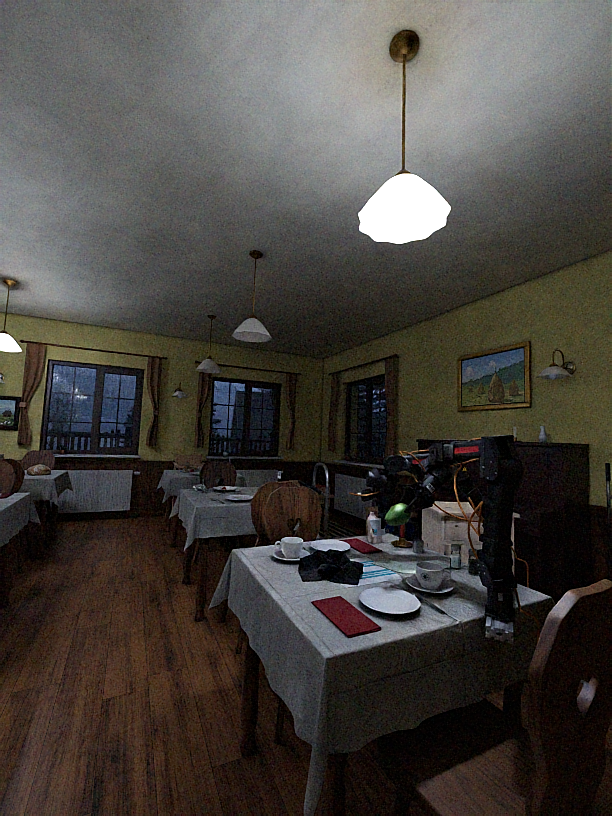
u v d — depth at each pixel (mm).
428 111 1616
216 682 1780
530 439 3143
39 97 1604
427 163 1924
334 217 2432
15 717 1501
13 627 2188
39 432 4771
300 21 1277
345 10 1238
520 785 798
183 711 1582
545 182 2024
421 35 1307
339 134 1760
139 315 4630
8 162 2010
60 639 2087
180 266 3228
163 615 2420
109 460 5110
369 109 1618
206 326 5007
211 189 2194
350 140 1794
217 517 2395
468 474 1357
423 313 4193
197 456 5386
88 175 2101
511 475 934
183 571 2953
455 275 3209
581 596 649
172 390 5538
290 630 931
